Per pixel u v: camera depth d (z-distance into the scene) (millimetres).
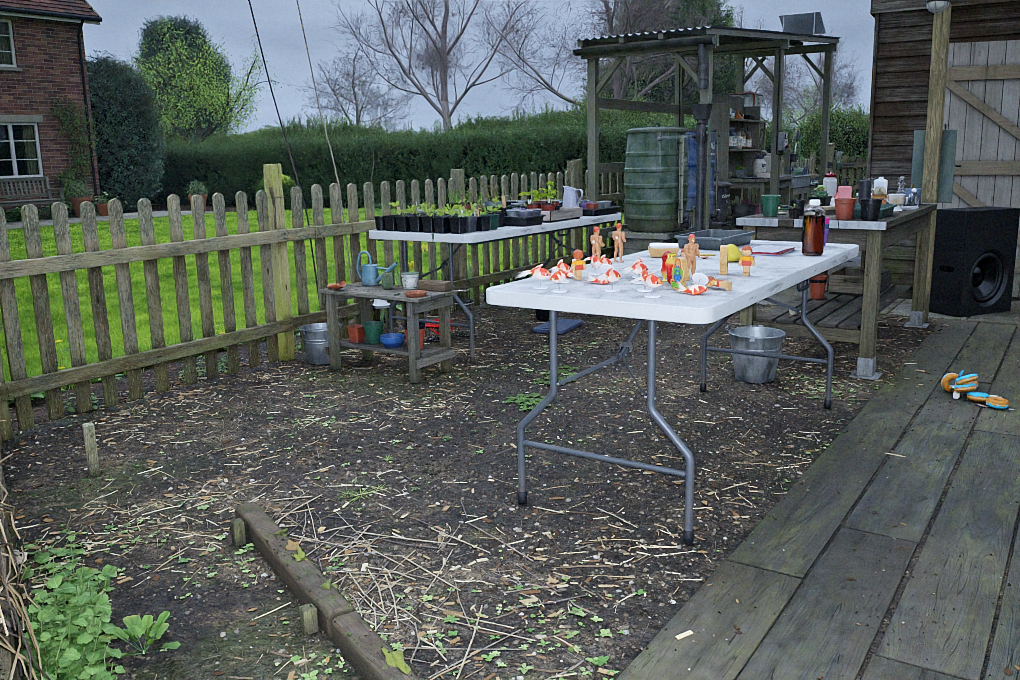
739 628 2128
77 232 14660
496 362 4936
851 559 2472
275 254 4951
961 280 5901
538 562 2503
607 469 3235
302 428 3794
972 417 3746
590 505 2906
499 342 5456
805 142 21017
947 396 4069
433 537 2691
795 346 5183
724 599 2272
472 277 6599
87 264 3914
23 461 3439
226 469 3317
